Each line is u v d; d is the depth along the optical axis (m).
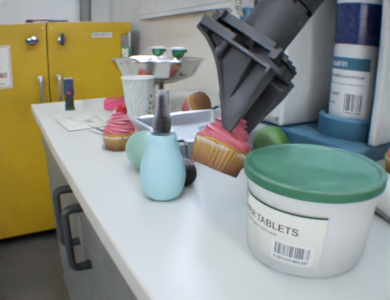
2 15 1.978
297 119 0.682
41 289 1.471
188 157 0.508
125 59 1.019
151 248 0.321
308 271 0.275
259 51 0.369
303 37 0.634
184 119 0.763
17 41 1.547
